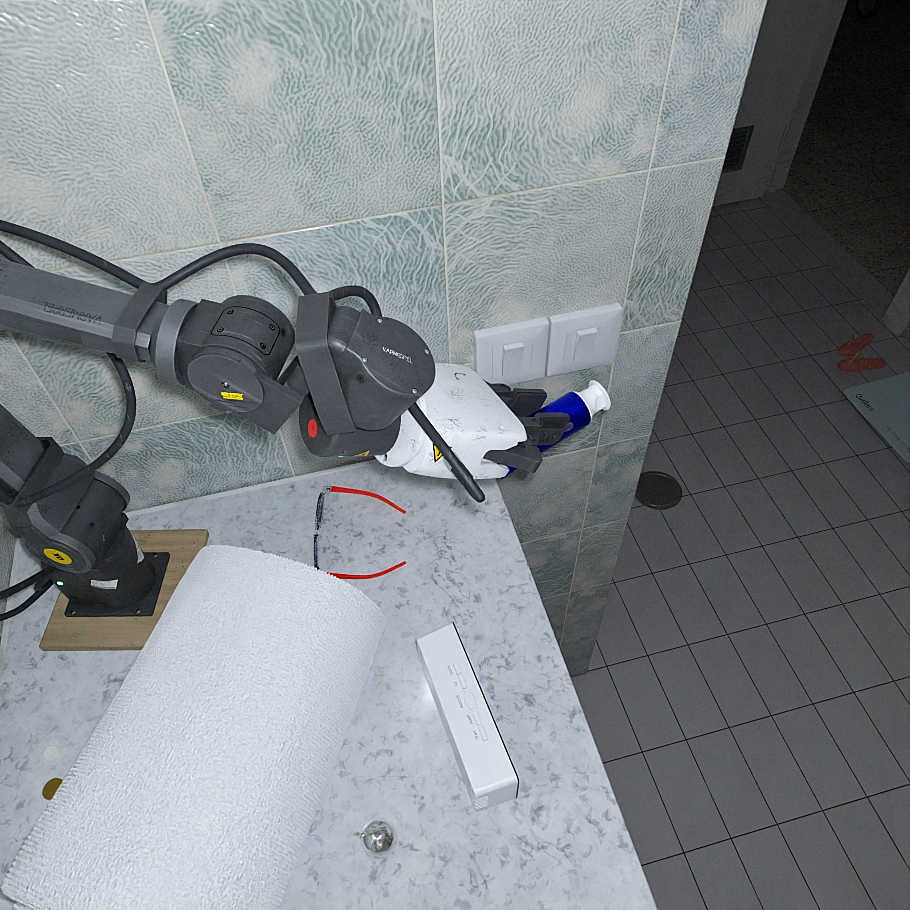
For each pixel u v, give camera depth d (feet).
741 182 9.134
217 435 2.714
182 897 1.724
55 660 2.508
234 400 1.581
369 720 2.341
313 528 2.821
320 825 2.148
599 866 2.057
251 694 2.008
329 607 2.198
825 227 8.970
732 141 8.677
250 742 1.941
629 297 2.710
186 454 2.748
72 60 1.707
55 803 1.921
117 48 1.711
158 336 1.511
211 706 1.986
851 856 4.641
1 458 2.030
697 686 5.374
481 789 2.021
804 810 4.821
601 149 2.223
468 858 2.080
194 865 1.762
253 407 1.587
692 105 2.188
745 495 6.452
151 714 1.995
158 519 2.873
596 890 2.020
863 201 9.303
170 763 1.896
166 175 1.958
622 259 2.566
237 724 1.957
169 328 1.512
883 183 9.548
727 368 7.469
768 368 7.449
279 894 1.926
